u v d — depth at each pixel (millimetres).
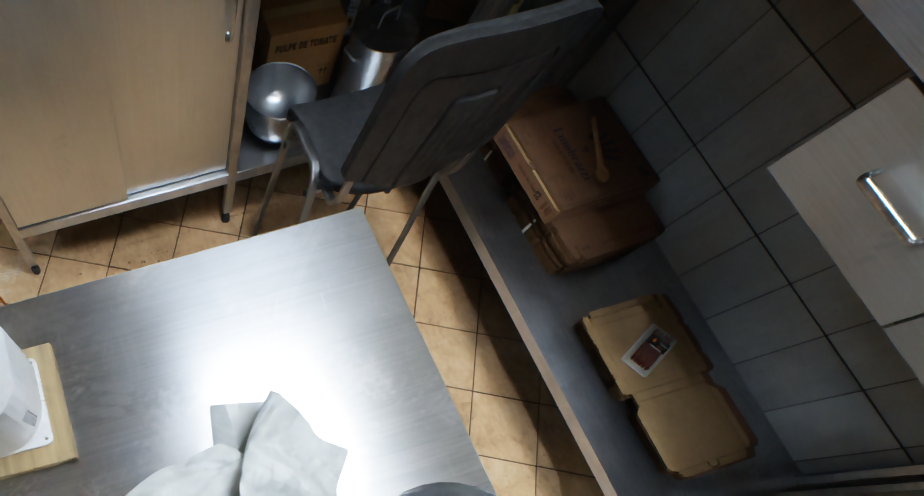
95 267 1450
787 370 1019
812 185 620
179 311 437
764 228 987
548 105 1180
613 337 1078
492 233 1192
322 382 420
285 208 1494
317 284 442
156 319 435
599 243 1089
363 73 1175
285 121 1175
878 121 555
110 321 435
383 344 428
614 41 1142
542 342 1122
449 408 414
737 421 1030
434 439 407
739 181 1003
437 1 1304
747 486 1041
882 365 888
